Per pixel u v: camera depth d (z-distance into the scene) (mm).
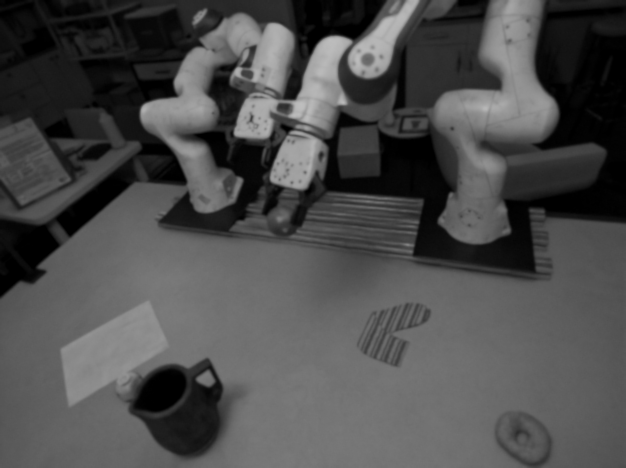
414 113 2684
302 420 774
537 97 765
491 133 821
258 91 884
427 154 2847
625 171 2182
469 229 996
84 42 3887
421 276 1012
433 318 907
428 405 756
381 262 1075
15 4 4517
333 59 684
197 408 701
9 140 1817
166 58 3435
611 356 770
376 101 628
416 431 723
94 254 1329
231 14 3590
